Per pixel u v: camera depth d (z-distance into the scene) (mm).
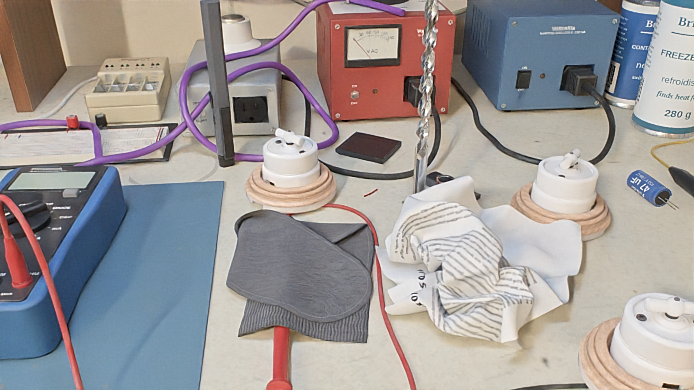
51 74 781
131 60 768
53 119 684
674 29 616
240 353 392
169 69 789
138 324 412
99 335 403
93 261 457
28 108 715
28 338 376
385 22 638
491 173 595
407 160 618
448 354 391
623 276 460
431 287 416
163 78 733
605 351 365
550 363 385
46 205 442
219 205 541
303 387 368
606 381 354
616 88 727
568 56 683
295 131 677
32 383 369
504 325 375
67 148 613
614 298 438
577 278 458
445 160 619
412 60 662
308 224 507
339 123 695
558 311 426
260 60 693
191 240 495
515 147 644
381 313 424
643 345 343
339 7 670
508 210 494
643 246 493
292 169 523
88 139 631
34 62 730
